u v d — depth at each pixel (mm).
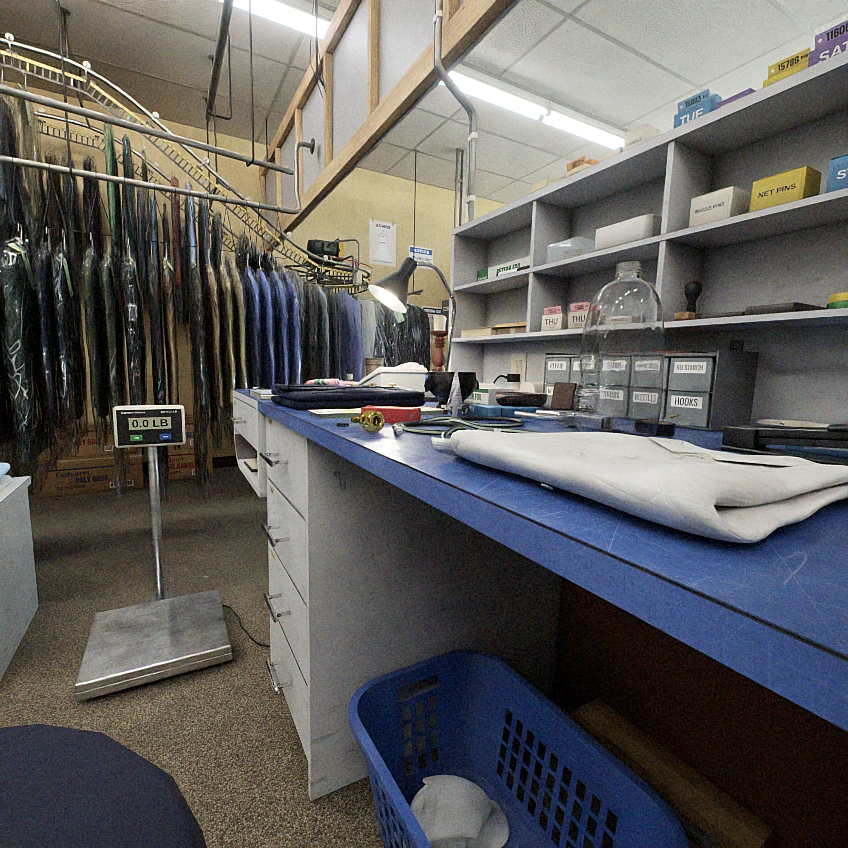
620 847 784
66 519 2749
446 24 1392
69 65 2478
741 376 840
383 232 4659
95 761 240
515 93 3112
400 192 4695
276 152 3424
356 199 4483
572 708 1311
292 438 1013
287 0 2368
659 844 719
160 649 1407
